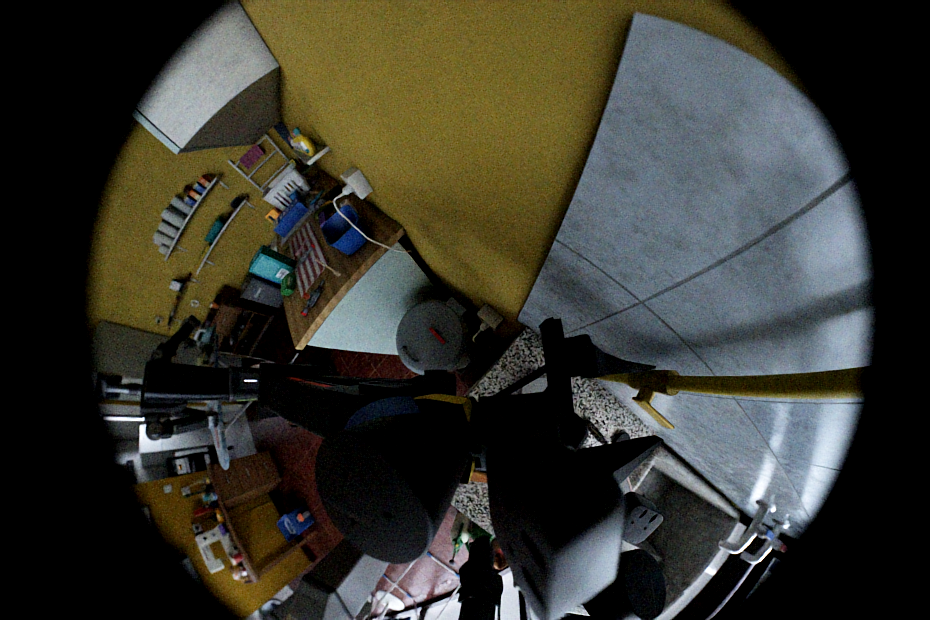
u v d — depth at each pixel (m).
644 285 0.090
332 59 0.065
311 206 0.752
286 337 1.496
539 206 0.120
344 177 0.337
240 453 0.949
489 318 0.531
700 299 0.060
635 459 0.073
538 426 0.084
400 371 1.240
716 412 0.081
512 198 0.132
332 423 0.104
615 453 0.088
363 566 0.416
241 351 1.359
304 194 0.823
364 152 0.237
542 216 0.126
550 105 0.055
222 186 0.586
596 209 0.081
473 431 0.094
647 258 0.076
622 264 0.094
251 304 1.344
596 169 0.063
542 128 0.068
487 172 0.125
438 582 0.520
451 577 0.548
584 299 0.156
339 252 0.536
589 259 0.115
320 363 1.168
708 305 0.057
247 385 0.526
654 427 0.239
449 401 0.104
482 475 0.271
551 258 0.149
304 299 0.487
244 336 1.483
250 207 0.969
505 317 0.513
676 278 0.068
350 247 0.486
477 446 0.090
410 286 0.770
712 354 0.067
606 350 0.193
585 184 0.074
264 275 0.448
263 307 1.527
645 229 0.066
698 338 0.073
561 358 0.115
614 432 0.274
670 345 0.100
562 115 0.056
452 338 0.653
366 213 0.594
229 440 1.011
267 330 1.590
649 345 0.122
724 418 0.073
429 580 0.528
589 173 0.068
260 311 1.441
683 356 0.093
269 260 0.431
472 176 0.140
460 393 1.144
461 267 0.425
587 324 0.186
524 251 0.185
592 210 0.084
